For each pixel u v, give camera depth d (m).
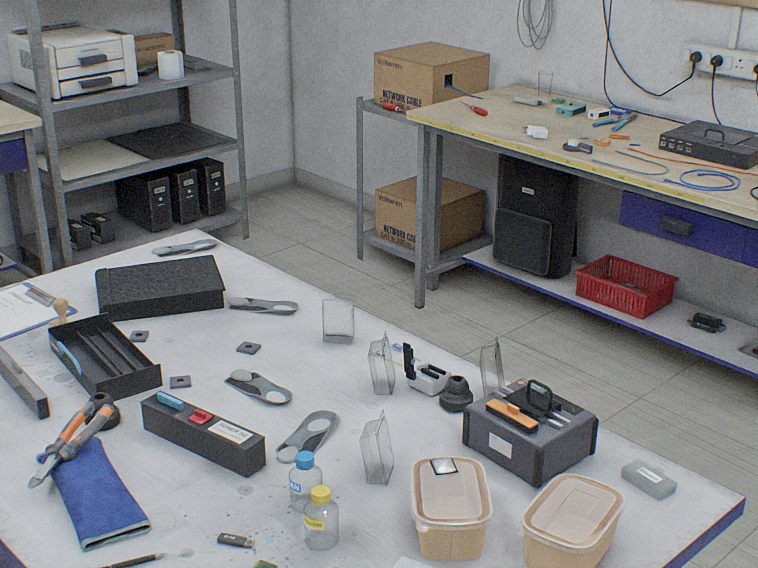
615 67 3.644
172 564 1.488
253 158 5.049
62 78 3.765
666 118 3.530
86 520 1.533
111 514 1.547
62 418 1.844
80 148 4.266
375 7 4.462
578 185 3.733
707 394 3.384
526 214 3.806
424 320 3.865
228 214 4.541
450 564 1.492
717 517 1.596
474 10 4.050
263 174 5.126
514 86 3.951
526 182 3.758
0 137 3.470
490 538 1.546
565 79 3.822
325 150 5.020
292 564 1.489
